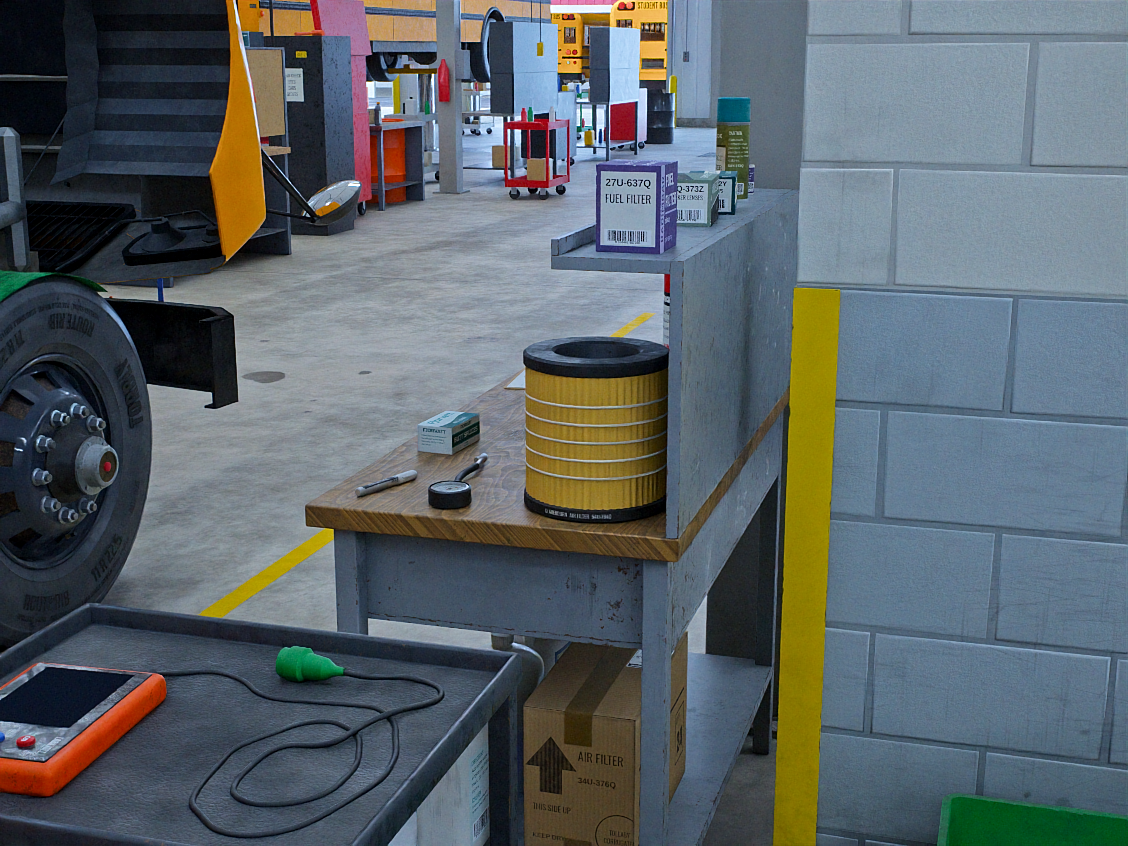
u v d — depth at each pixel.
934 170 2.459
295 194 5.387
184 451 6.214
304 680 1.765
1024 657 2.603
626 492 2.330
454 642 4.211
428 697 1.725
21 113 5.717
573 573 2.383
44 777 1.484
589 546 2.299
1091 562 2.533
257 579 4.709
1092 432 2.482
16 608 3.981
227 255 4.885
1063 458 2.506
